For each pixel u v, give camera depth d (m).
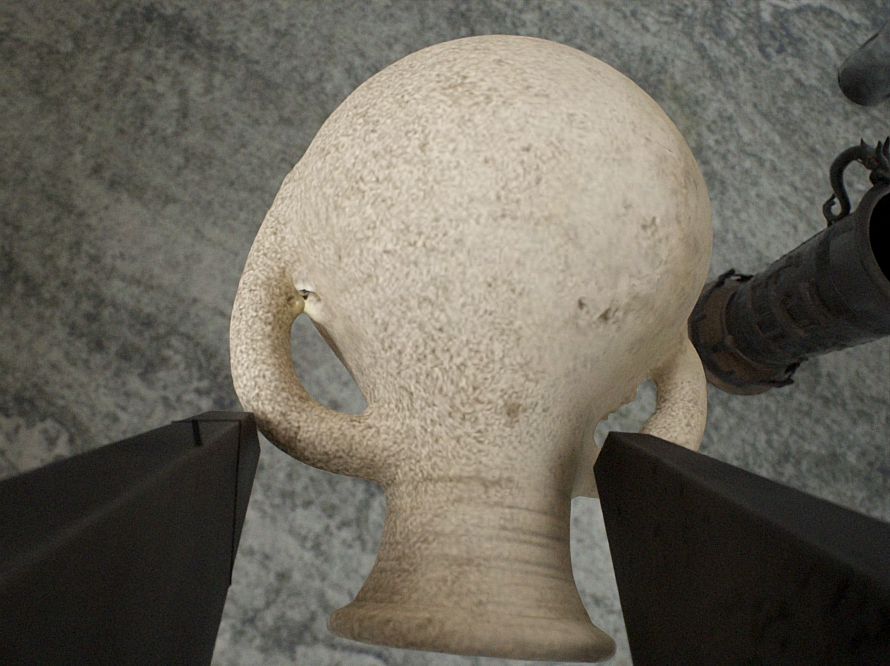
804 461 0.358
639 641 0.081
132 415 0.322
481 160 0.085
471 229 0.086
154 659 0.058
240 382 0.097
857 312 0.257
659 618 0.075
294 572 0.312
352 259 0.095
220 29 0.387
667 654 0.073
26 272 0.334
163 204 0.353
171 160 0.360
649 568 0.079
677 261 0.095
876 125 0.428
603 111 0.088
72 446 0.314
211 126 0.369
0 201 0.342
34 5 0.376
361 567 0.316
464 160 0.085
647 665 0.078
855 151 0.252
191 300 0.341
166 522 0.060
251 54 0.384
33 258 0.336
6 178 0.346
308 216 0.100
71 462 0.060
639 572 0.082
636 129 0.090
